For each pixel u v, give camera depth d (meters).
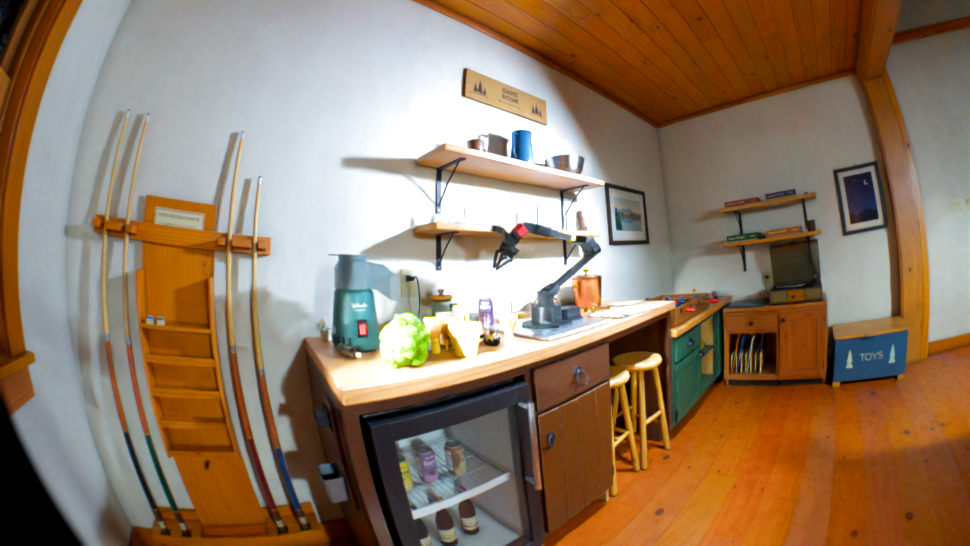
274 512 0.513
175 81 0.648
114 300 0.380
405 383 0.667
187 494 0.321
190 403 0.503
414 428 0.646
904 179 1.816
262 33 0.932
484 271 1.615
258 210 0.869
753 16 1.785
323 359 0.725
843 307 2.131
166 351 0.496
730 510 0.914
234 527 0.384
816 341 1.922
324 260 1.057
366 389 0.594
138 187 0.526
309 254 1.017
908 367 1.480
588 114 2.579
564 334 1.152
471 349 0.903
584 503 1.004
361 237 1.190
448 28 1.689
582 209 2.302
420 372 0.731
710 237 3.052
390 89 1.386
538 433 0.945
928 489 0.423
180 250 0.627
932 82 1.702
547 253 1.971
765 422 1.606
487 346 1.033
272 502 0.531
